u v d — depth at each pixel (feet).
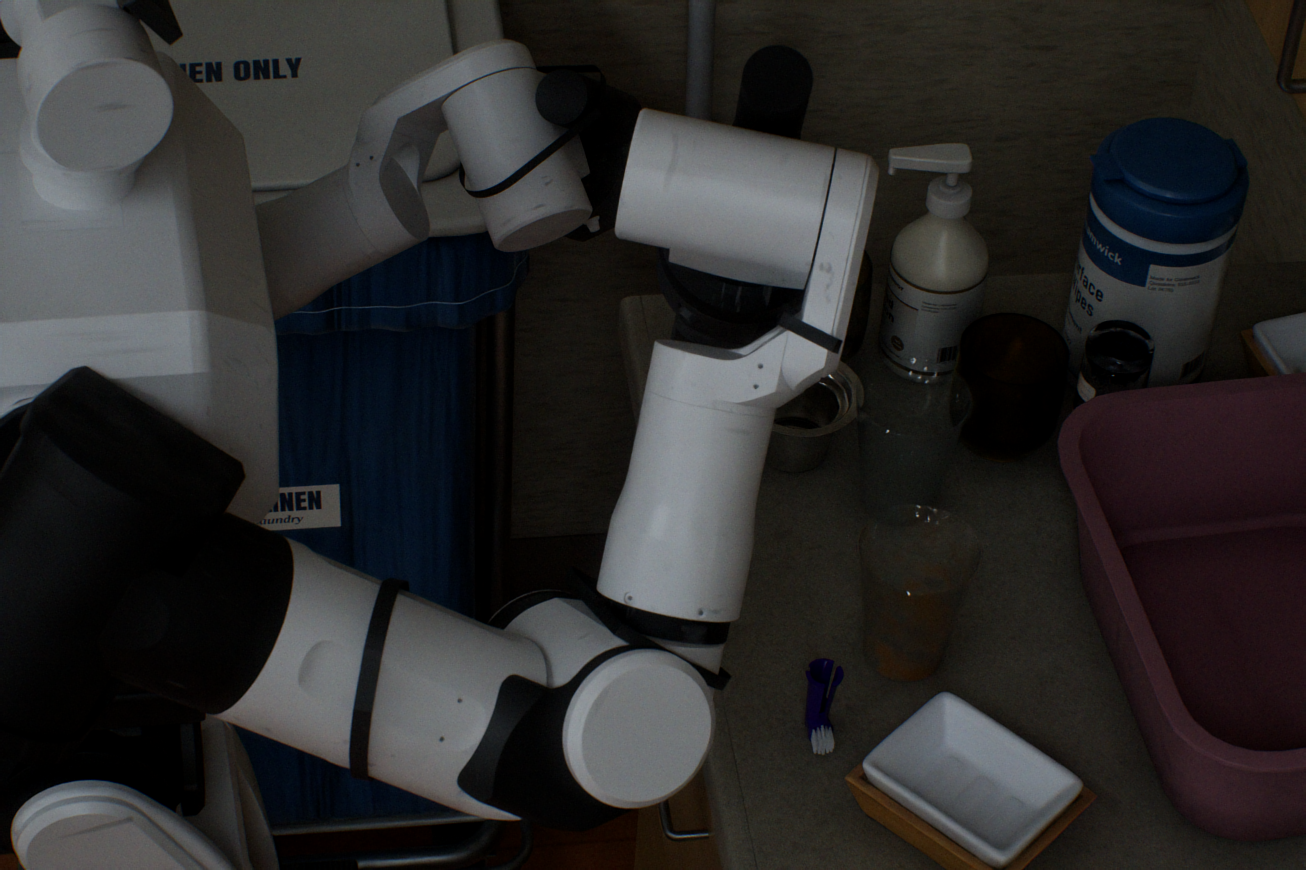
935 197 6.403
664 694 4.376
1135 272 6.373
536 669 4.404
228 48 7.364
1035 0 8.573
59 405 4.054
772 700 5.964
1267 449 6.287
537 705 4.322
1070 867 5.671
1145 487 6.279
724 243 4.446
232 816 5.709
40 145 4.445
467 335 7.395
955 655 6.080
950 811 5.659
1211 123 8.754
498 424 7.727
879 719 5.938
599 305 9.200
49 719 4.084
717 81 8.629
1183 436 6.217
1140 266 6.356
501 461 7.825
